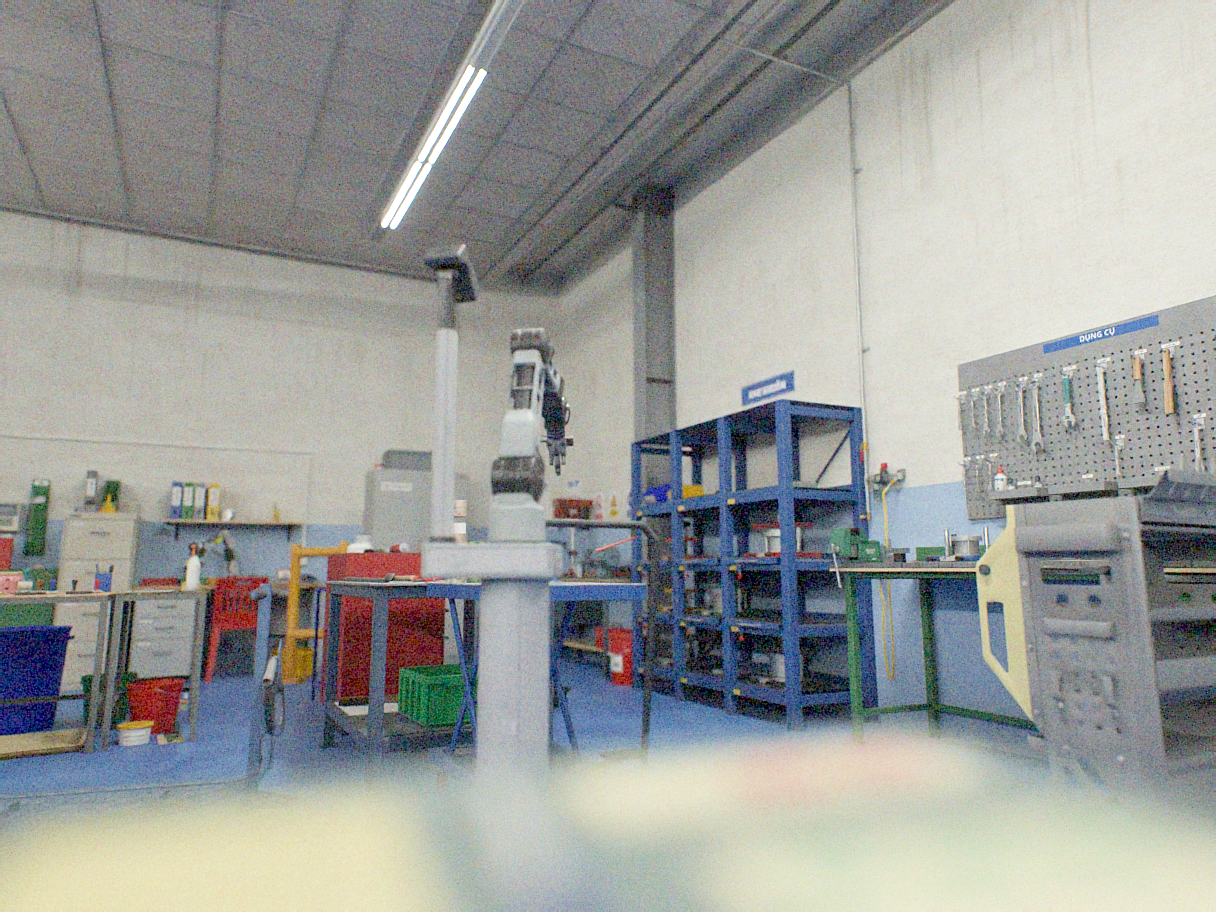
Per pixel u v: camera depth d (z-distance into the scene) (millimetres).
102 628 4125
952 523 4294
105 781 3487
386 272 8271
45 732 4447
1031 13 4098
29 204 7018
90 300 7192
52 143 6044
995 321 4143
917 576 3757
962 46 4453
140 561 7095
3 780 3553
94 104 5537
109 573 4712
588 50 4916
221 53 4978
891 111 4877
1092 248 3728
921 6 4732
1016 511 2386
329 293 8101
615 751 2234
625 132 5659
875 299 4884
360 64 5065
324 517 7801
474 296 2143
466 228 7433
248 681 6598
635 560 6002
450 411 2038
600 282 8319
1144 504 2124
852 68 5202
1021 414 3910
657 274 7034
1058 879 229
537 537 2040
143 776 3556
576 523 2429
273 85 5288
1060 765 2240
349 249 7898
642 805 298
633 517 6124
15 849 264
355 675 4381
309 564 7688
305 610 7562
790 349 5555
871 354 4883
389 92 5351
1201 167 3360
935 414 4435
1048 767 3650
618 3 4528
